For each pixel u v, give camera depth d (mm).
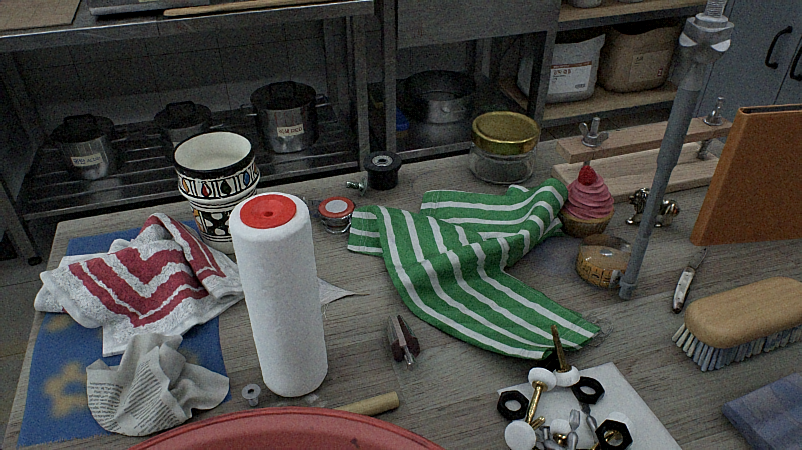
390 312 602
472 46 2534
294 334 470
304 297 456
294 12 1628
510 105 2292
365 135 1954
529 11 1835
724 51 443
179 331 571
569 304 609
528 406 510
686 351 557
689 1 2253
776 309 532
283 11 1618
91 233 709
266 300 446
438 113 2153
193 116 1980
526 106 2438
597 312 599
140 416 494
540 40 1961
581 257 631
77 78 2157
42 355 562
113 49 2134
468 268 617
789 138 601
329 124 2248
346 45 2325
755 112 582
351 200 734
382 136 2110
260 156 2068
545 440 470
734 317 524
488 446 483
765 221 667
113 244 657
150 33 1554
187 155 648
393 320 581
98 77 2175
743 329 515
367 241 688
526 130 760
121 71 2186
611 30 2423
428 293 609
